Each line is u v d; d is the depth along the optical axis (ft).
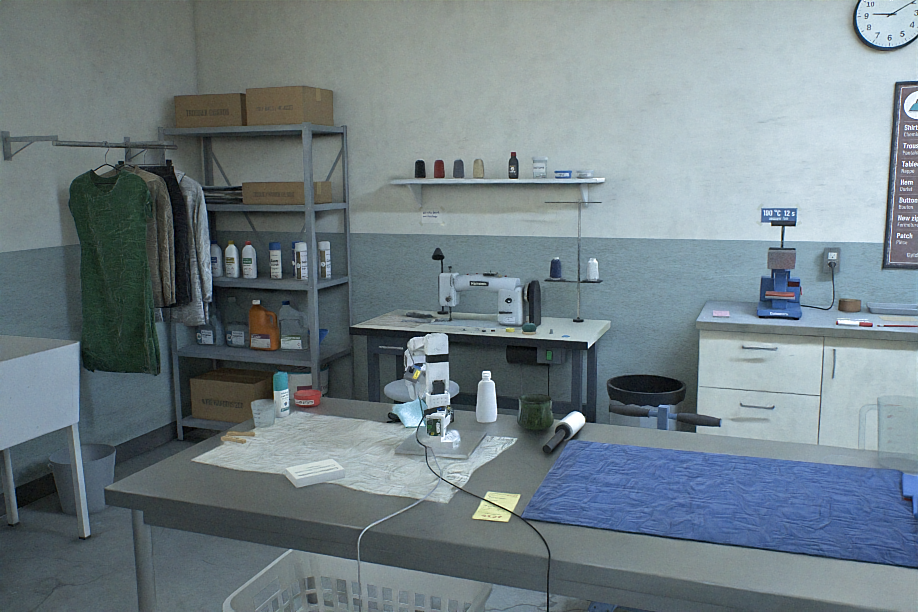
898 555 4.716
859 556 4.722
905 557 4.692
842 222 12.729
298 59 15.552
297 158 15.870
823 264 12.911
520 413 7.070
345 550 5.414
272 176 16.121
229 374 16.377
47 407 10.958
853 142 12.514
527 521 5.260
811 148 12.727
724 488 5.736
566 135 14.009
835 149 12.613
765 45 12.738
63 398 11.196
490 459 6.382
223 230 16.703
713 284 13.532
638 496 5.610
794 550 4.807
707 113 13.176
